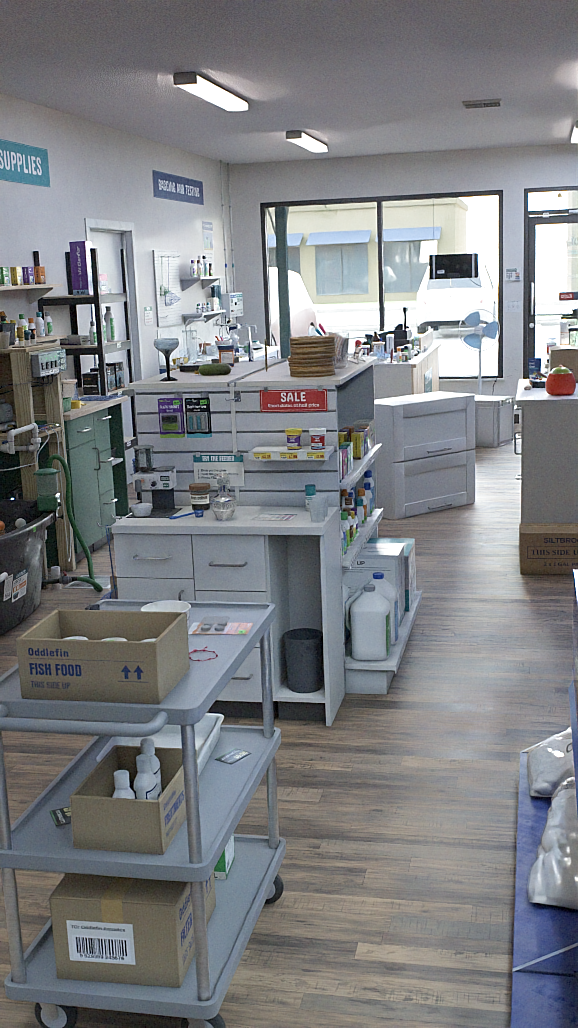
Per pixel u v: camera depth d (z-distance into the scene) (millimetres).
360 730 4157
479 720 4203
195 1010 2385
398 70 6635
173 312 10072
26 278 6973
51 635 2487
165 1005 2397
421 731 4125
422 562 6474
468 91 7554
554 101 8196
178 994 2437
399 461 7526
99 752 2919
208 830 2486
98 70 6245
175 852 2397
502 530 7168
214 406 4361
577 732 3299
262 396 4310
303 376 4378
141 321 9312
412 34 5620
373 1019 2556
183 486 4458
